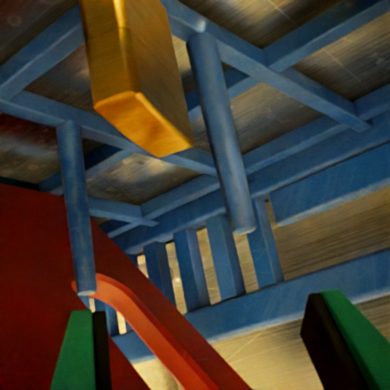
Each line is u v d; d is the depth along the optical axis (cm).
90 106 27.5
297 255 47.4
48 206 30.2
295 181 33.8
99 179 35.0
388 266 29.1
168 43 18.8
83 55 23.9
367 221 44.1
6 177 31.9
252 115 30.7
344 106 29.1
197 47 21.4
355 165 31.4
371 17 22.4
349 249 44.6
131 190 37.2
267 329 47.8
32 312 20.7
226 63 23.6
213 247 36.4
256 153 33.5
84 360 8.0
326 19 23.0
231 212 19.0
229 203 19.1
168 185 37.4
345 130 32.0
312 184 32.8
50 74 24.7
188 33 21.4
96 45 15.7
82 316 8.8
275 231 49.1
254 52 24.0
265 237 34.2
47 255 25.2
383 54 27.3
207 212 37.1
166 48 18.4
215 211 36.8
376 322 42.2
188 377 22.9
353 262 30.3
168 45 18.8
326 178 32.3
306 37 23.5
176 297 54.6
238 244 51.3
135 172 34.9
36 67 22.0
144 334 24.8
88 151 31.5
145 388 19.8
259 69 24.3
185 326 25.5
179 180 36.9
